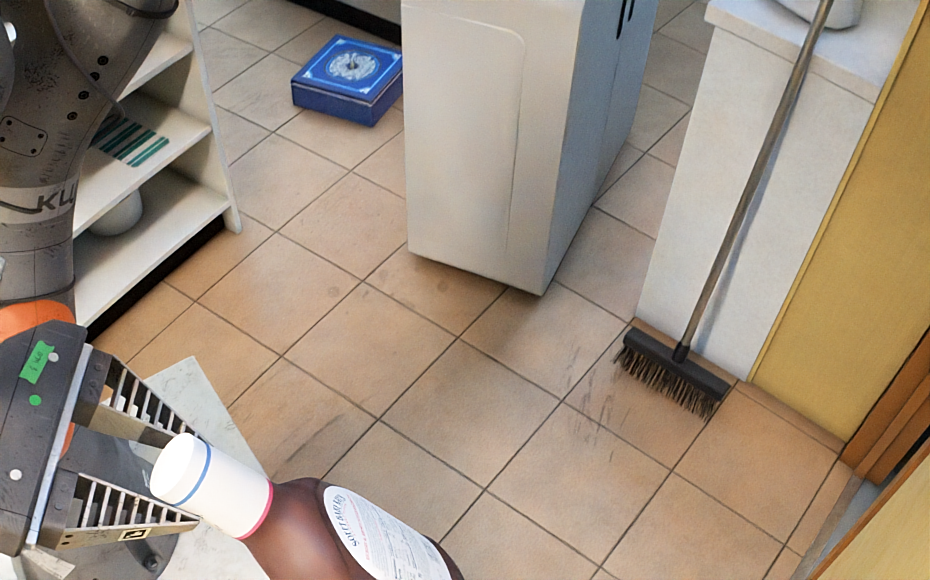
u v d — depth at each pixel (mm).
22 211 655
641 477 2068
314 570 527
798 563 1985
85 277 2141
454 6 1582
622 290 2302
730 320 2059
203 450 487
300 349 2204
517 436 2107
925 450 782
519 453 2088
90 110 619
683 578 1965
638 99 2647
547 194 1926
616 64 1969
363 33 2774
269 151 2513
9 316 705
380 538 572
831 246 1717
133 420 489
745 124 1613
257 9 2843
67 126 618
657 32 2820
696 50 2783
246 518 510
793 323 1948
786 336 1992
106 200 1915
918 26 1240
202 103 1970
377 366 2184
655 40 2794
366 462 2072
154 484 494
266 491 517
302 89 2529
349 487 2044
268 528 521
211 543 1151
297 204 2417
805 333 1946
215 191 2260
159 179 2289
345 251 2343
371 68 2534
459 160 1935
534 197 1949
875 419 1919
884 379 1888
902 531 643
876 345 1833
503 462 2078
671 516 2028
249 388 2155
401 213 2404
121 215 2150
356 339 2218
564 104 1692
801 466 2091
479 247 2162
